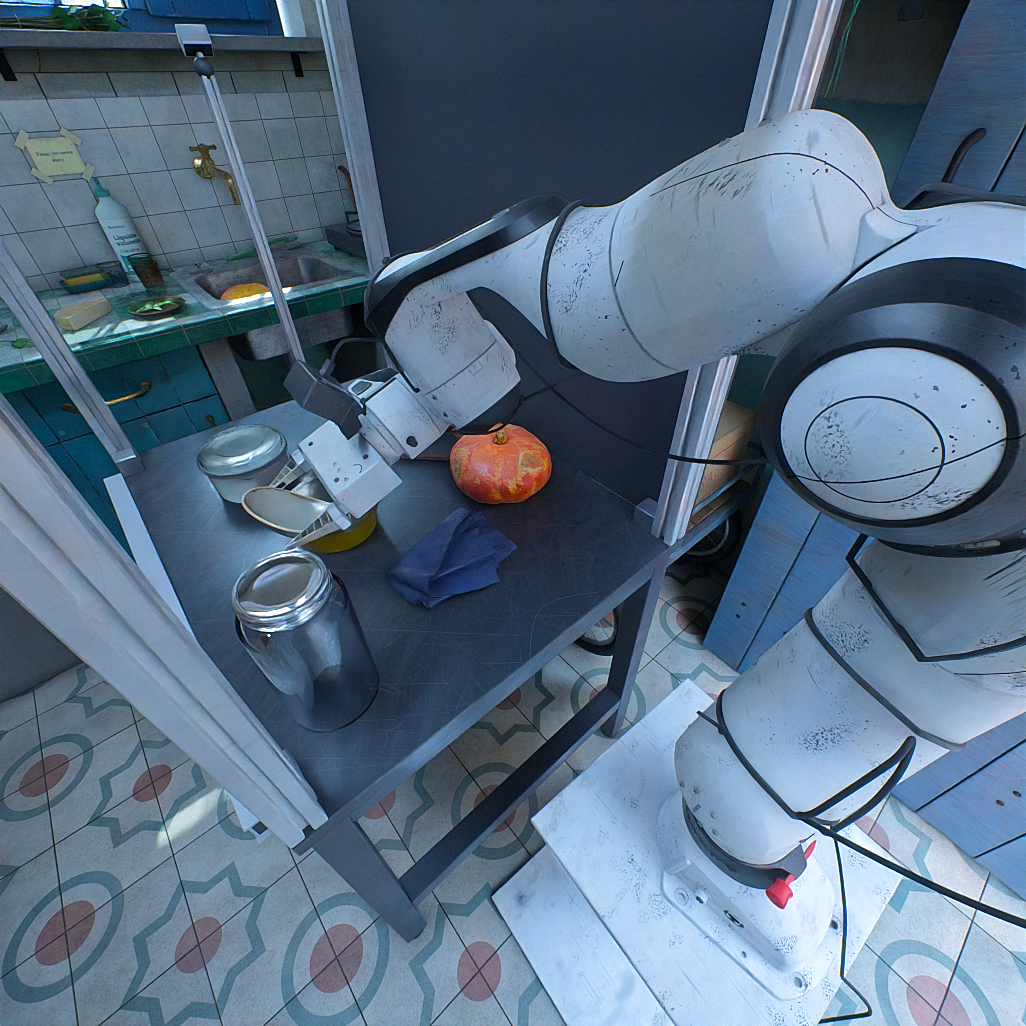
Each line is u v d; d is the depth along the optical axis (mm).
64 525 224
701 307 254
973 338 149
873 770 285
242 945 981
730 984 544
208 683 322
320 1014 907
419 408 553
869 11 853
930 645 253
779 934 520
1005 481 159
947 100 625
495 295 906
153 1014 910
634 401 768
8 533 215
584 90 605
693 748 382
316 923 1005
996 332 147
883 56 864
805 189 209
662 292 260
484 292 926
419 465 972
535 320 342
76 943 986
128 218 1331
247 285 1429
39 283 1344
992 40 577
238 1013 909
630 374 324
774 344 267
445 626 687
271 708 600
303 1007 914
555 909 1007
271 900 1034
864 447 174
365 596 728
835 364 176
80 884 1058
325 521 538
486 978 941
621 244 271
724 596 1308
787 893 498
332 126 1603
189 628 693
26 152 1218
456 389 480
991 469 159
